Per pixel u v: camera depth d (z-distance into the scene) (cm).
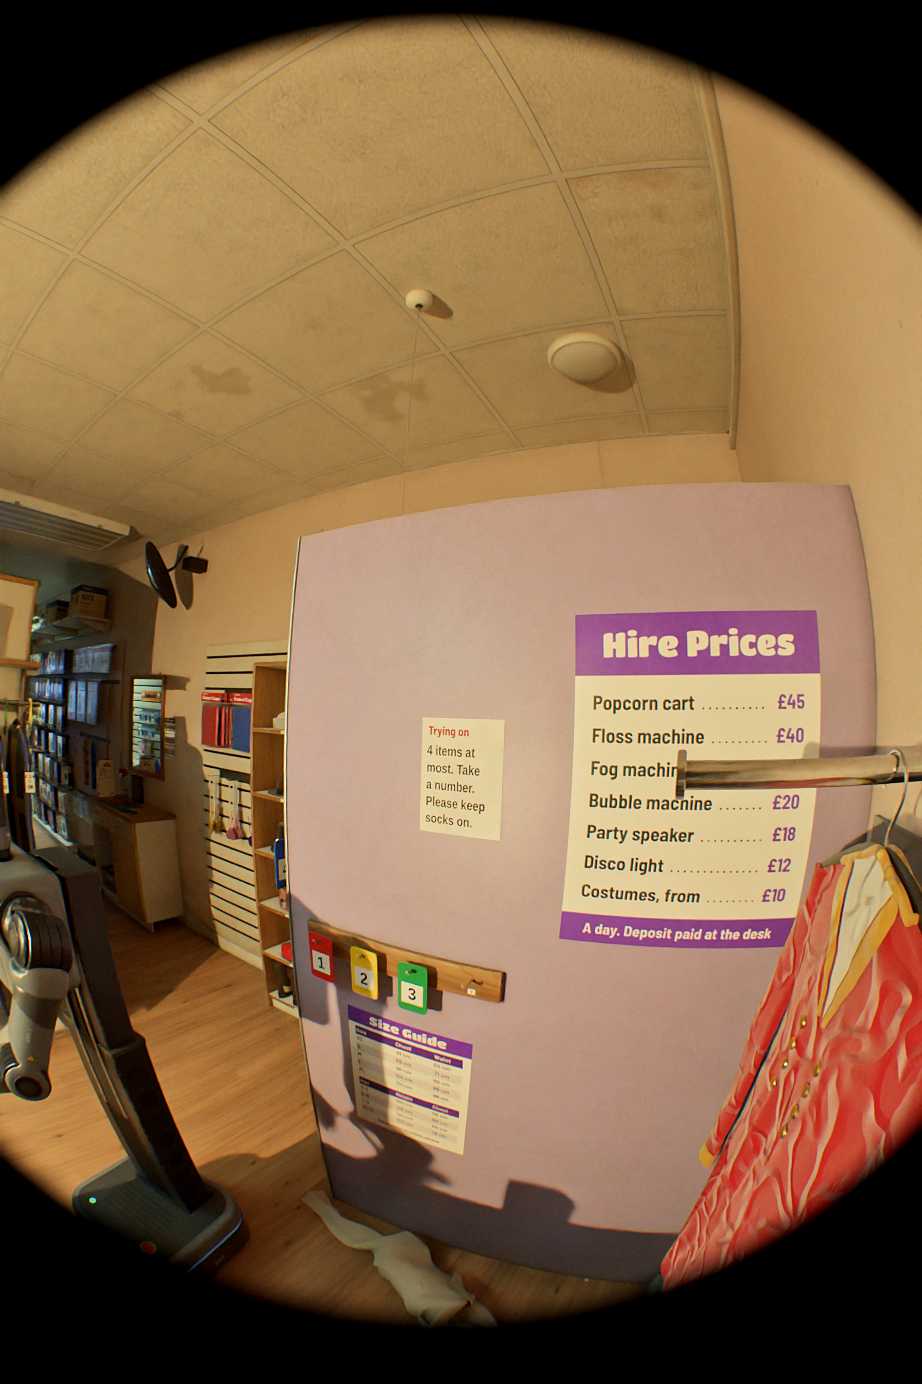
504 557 84.1
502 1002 76.3
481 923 79.9
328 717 97.8
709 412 164.1
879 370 34.4
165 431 185.9
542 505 81.8
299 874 98.7
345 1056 90.3
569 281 108.0
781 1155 19.3
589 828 73.7
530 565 81.9
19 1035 36.4
